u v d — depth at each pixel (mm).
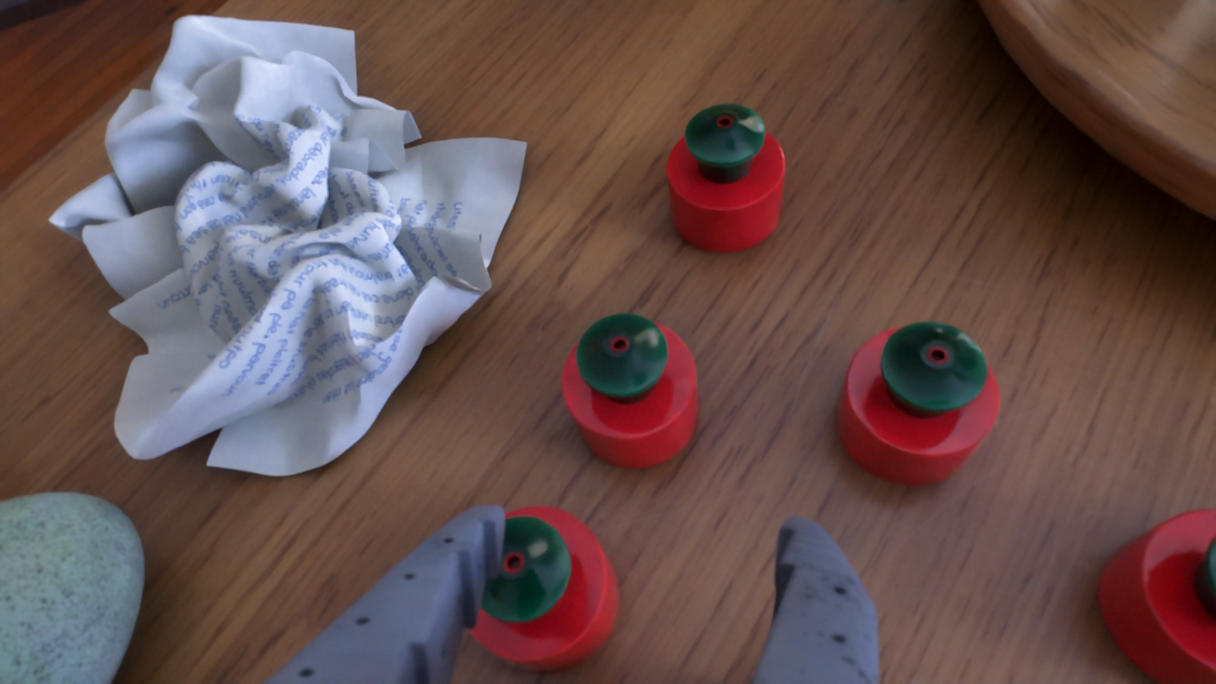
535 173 255
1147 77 199
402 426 216
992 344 201
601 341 178
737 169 210
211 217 230
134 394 212
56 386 241
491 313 230
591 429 184
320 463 209
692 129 209
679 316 220
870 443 177
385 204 227
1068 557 173
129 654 195
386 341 195
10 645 153
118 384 238
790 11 275
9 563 159
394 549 198
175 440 196
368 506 205
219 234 229
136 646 196
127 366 241
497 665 180
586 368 178
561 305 228
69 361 246
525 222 246
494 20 298
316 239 201
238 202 234
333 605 193
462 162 254
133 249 235
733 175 212
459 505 201
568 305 227
